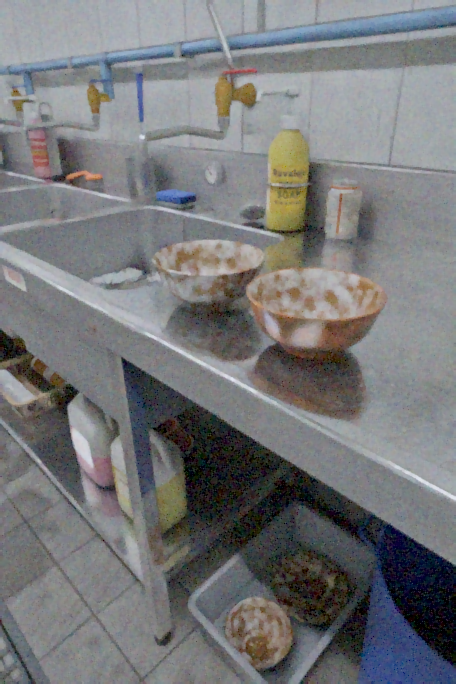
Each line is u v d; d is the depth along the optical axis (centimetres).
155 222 125.7
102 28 135.6
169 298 66.1
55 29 152.9
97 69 144.1
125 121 143.0
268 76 101.2
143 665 100.6
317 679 97.9
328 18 87.5
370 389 44.9
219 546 127.3
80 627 108.2
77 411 111.9
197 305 60.7
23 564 123.0
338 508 134.3
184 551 100.0
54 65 152.1
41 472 153.4
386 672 68.1
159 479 95.8
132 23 125.9
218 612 109.0
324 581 116.9
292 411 40.7
